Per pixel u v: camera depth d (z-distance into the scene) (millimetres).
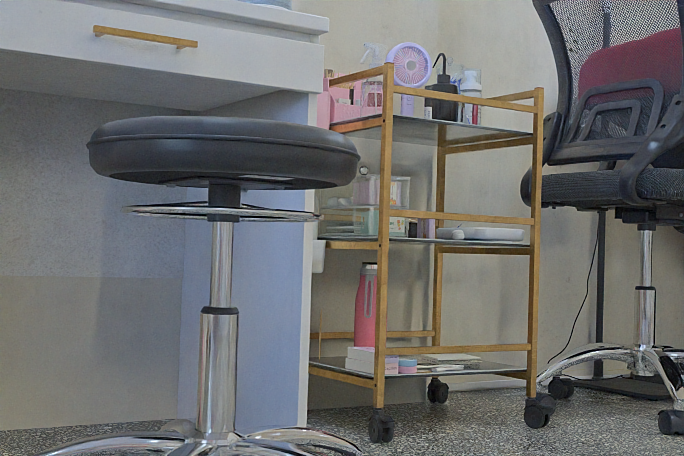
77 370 1920
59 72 1571
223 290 1203
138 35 1396
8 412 1848
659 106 2150
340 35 2264
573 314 2835
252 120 1073
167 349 2023
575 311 2840
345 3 2273
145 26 1441
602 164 2645
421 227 2077
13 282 1855
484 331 2650
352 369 1947
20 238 1855
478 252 2232
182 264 2035
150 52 1444
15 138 1852
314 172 1109
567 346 2821
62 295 1906
